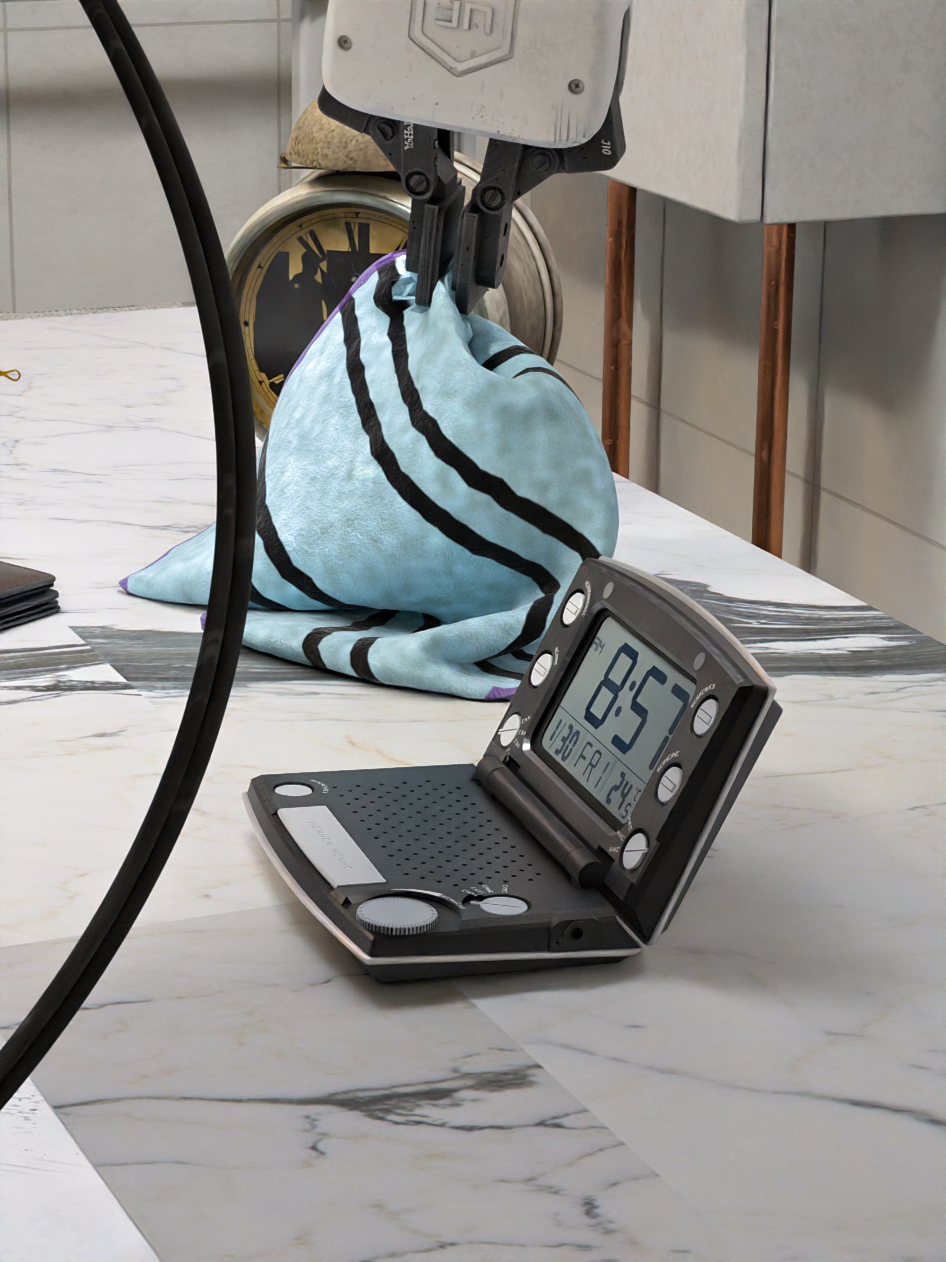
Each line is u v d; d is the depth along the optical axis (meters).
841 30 1.571
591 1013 0.830
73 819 0.962
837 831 0.960
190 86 2.239
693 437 1.942
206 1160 0.746
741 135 1.567
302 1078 0.790
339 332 1.169
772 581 1.219
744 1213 0.724
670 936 0.880
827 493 1.794
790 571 1.232
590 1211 0.724
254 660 1.115
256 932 0.879
